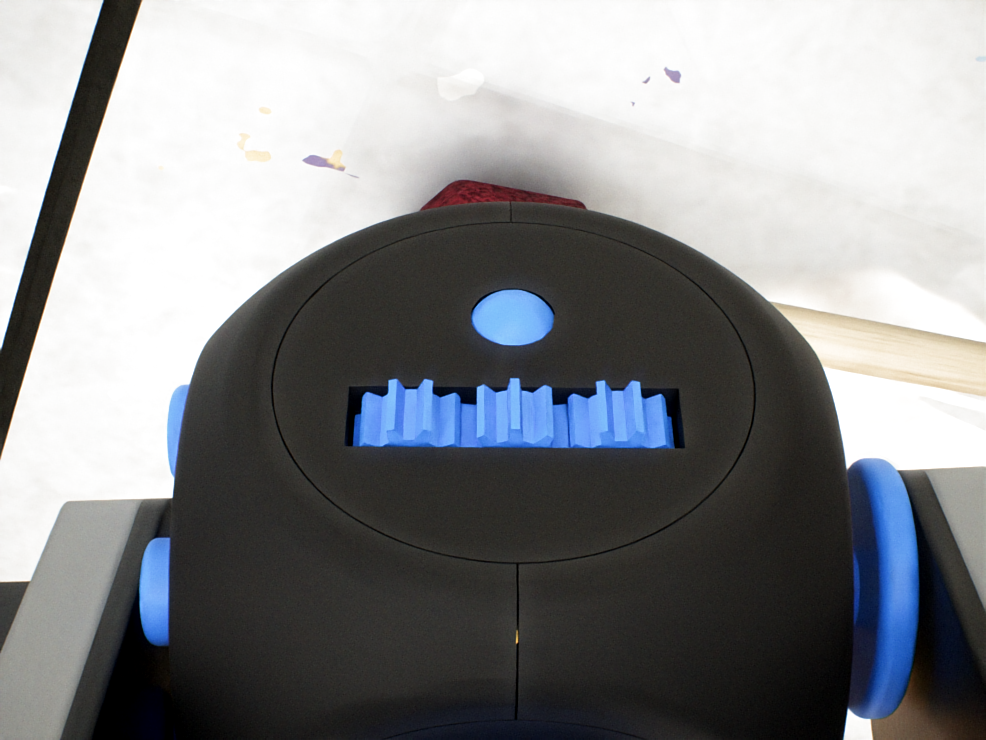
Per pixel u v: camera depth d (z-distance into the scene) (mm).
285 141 284
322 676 81
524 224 98
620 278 95
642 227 99
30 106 277
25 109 277
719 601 81
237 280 308
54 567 97
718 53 272
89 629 91
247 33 268
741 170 291
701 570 81
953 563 93
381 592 80
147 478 349
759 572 83
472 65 273
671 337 92
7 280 306
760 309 94
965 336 322
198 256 303
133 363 323
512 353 91
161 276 307
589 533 82
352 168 289
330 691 81
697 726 81
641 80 276
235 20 266
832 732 88
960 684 88
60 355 321
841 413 338
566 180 292
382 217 297
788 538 84
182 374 326
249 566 83
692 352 91
